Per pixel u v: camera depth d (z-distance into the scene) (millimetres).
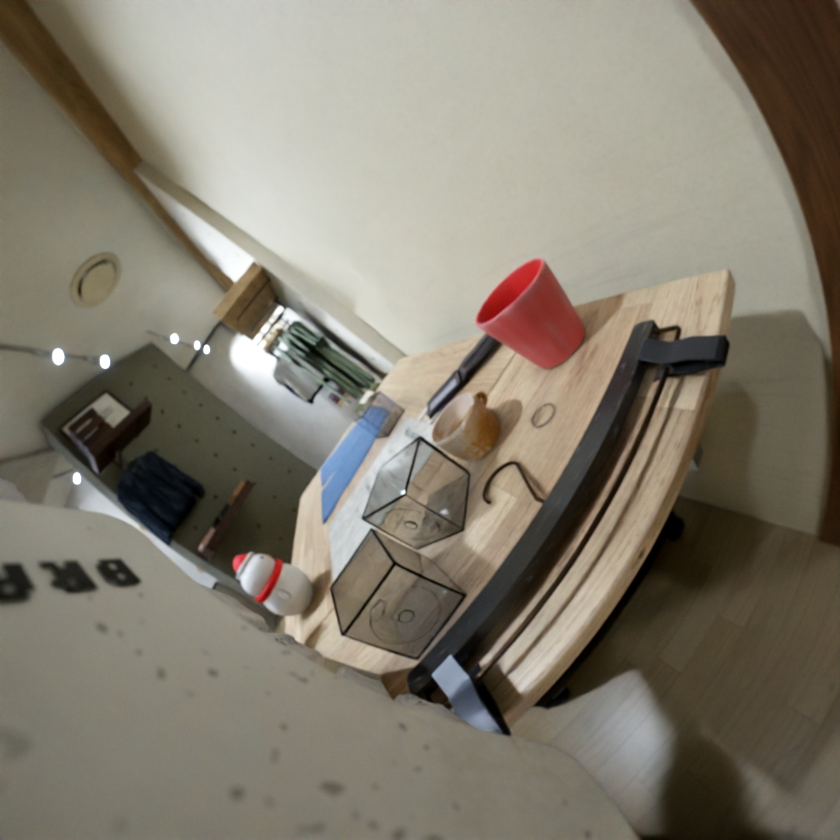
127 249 1585
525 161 314
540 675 139
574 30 138
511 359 457
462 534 297
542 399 328
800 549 400
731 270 236
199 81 388
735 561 541
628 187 255
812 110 70
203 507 2212
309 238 957
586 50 150
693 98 130
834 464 248
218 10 215
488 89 242
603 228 332
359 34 225
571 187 308
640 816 283
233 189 883
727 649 423
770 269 194
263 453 2945
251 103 420
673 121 160
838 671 201
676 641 547
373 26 210
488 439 346
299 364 1773
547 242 424
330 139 452
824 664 230
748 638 398
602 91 178
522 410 349
